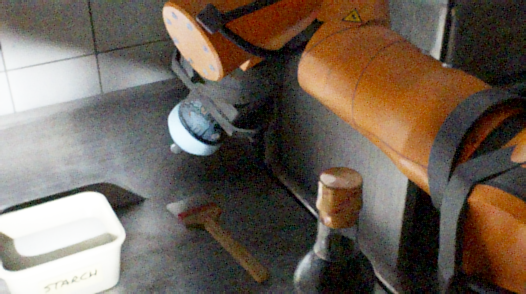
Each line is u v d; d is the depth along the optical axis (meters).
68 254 0.728
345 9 0.432
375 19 0.430
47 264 0.676
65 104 0.786
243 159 0.930
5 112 0.768
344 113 0.424
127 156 0.837
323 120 0.822
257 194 0.890
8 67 0.746
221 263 0.774
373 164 0.749
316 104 0.827
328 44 0.422
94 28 0.773
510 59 0.707
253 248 0.797
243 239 0.811
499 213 0.299
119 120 0.809
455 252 0.321
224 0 0.454
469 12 0.644
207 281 0.749
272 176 0.942
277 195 0.889
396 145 0.394
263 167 0.961
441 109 0.376
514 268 0.313
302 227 0.831
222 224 0.836
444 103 0.377
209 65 0.469
